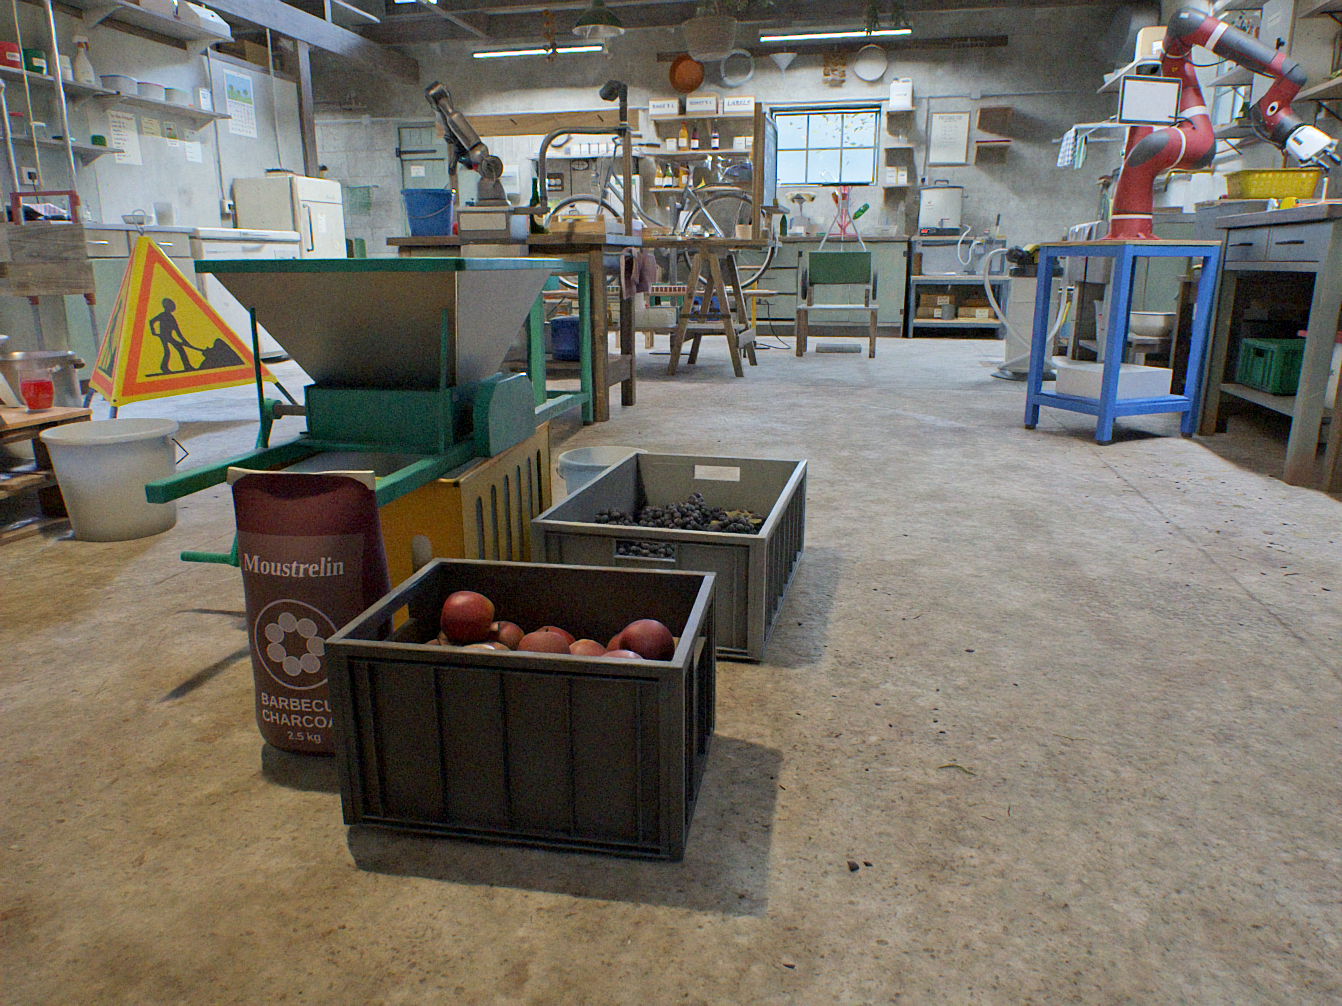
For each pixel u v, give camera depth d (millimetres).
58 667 1487
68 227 4216
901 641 1582
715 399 4371
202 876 977
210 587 1858
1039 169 7821
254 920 911
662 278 8705
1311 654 1516
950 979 833
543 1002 810
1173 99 3189
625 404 4188
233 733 1278
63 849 1021
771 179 5291
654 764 975
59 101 4092
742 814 1088
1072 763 1193
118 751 1229
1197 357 3313
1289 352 3029
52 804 1107
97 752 1227
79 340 4536
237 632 1630
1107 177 7460
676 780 963
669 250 6565
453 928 901
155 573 1943
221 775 1172
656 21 7554
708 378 5159
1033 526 2263
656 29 8216
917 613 1707
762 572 1447
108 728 1291
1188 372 3354
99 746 1242
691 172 6456
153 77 5654
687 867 992
